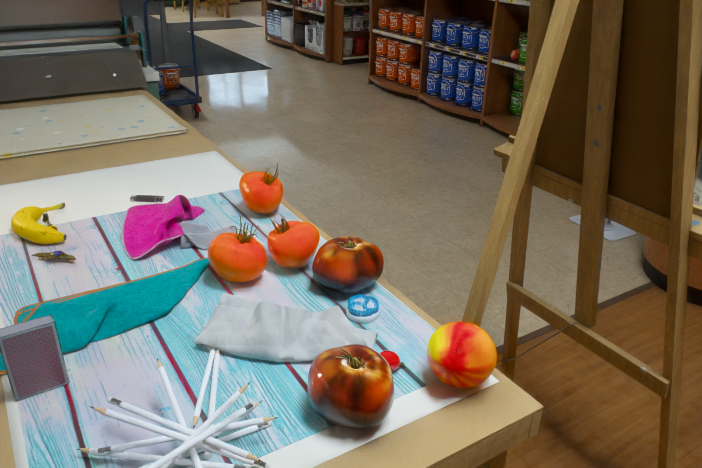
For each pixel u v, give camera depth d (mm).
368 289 937
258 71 6400
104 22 2123
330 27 6764
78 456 627
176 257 1011
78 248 1030
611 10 1085
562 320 1553
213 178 1336
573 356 2184
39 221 1121
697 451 1789
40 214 1119
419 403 714
